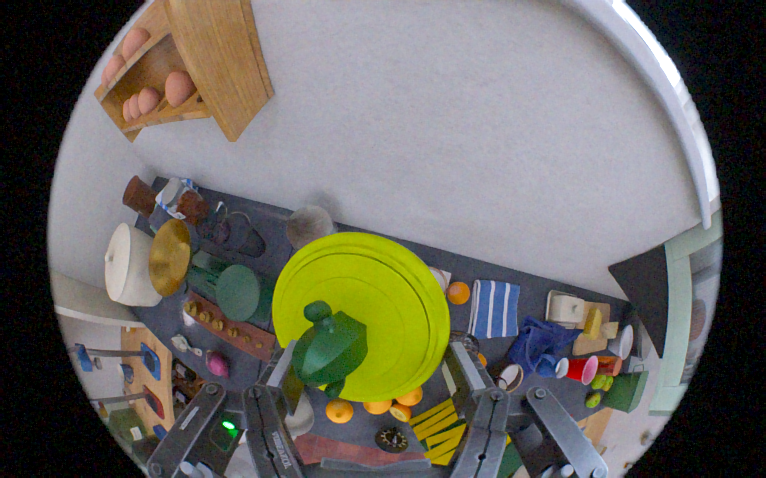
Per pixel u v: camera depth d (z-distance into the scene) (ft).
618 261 1.018
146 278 1.106
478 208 1.105
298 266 0.350
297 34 0.397
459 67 0.443
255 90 0.526
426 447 0.959
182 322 1.357
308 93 0.641
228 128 0.492
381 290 0.322
